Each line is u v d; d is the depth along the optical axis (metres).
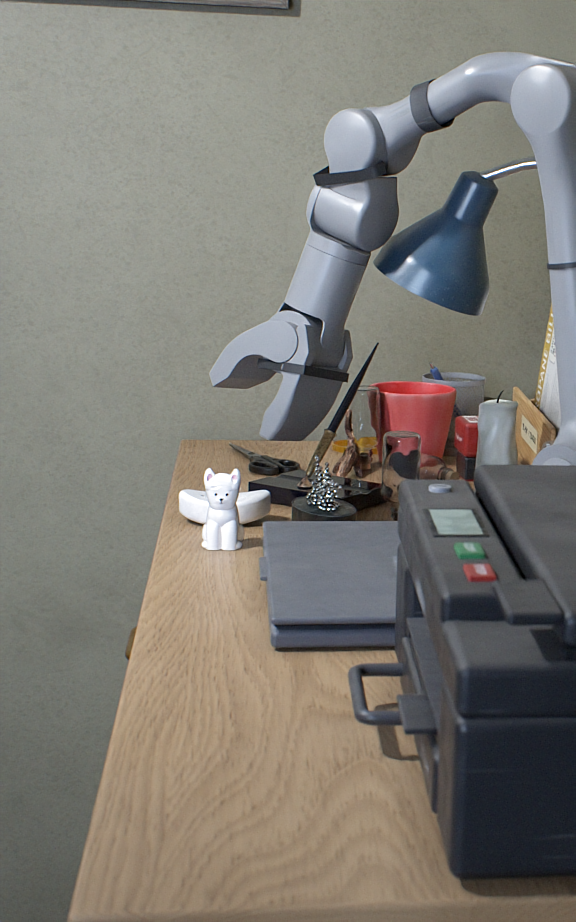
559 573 1.033
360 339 2.276
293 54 2.188
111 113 2.164
